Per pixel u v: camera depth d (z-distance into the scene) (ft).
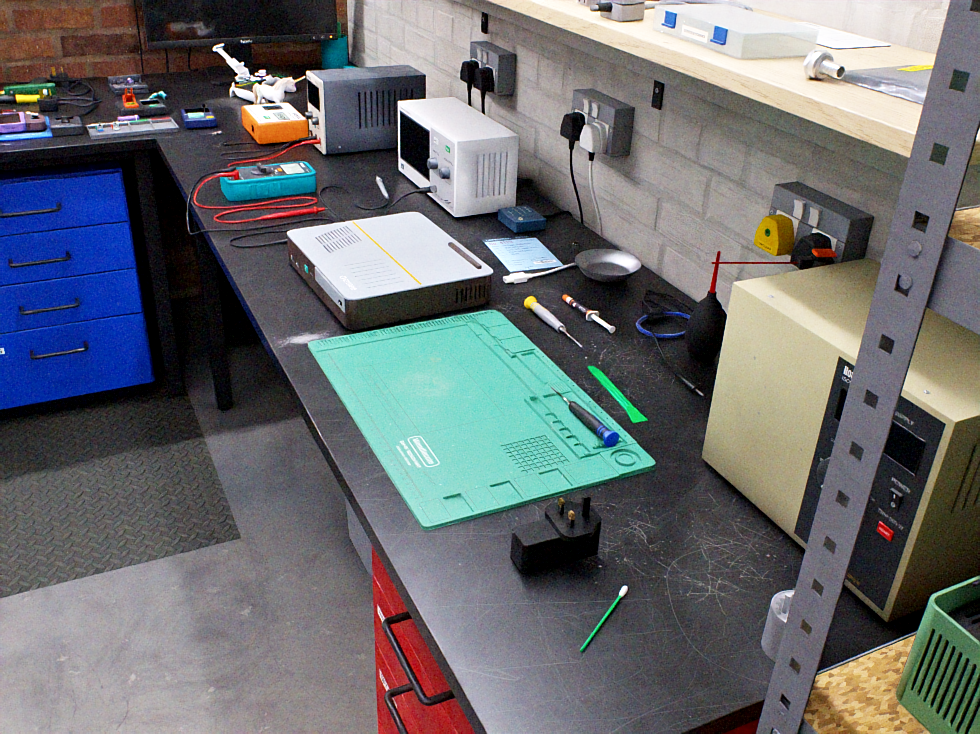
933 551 2.867
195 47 9.188
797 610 2.189
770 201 4.490
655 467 3.692
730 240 4.802
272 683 5.758
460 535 3.290
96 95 8.272
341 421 3.889
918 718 2.266
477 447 3.747
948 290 1.662
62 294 7.637
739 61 3.226
